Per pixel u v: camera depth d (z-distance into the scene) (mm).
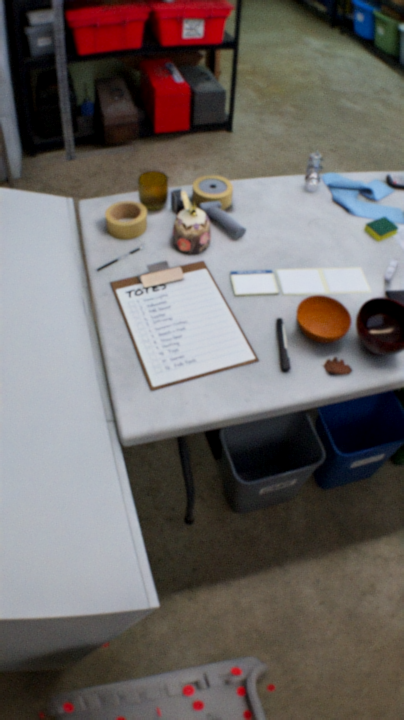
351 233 1370
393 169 2955
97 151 2878
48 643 939
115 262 1270
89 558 845
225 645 1410
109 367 1085
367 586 1518
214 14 2357
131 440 1000
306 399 1052
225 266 1271
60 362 1093
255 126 3169
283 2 5583
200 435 1842
